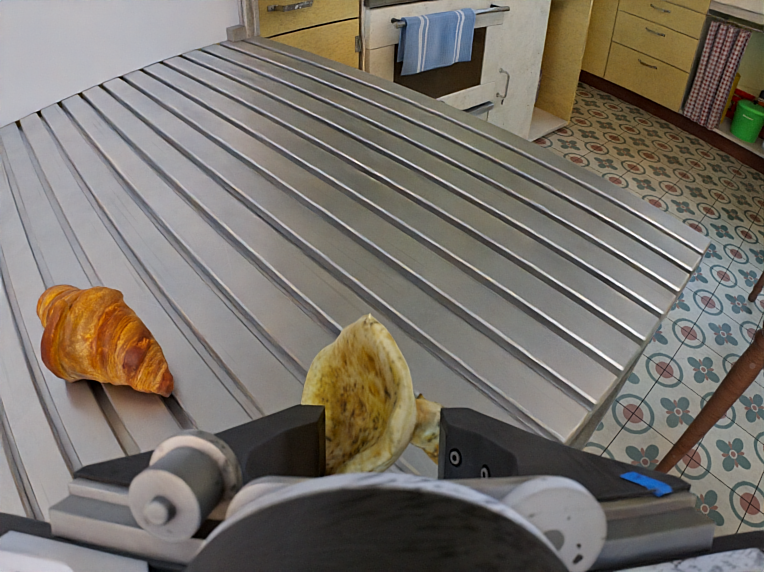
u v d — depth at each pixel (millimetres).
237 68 751
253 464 113
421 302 383
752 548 68
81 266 406
